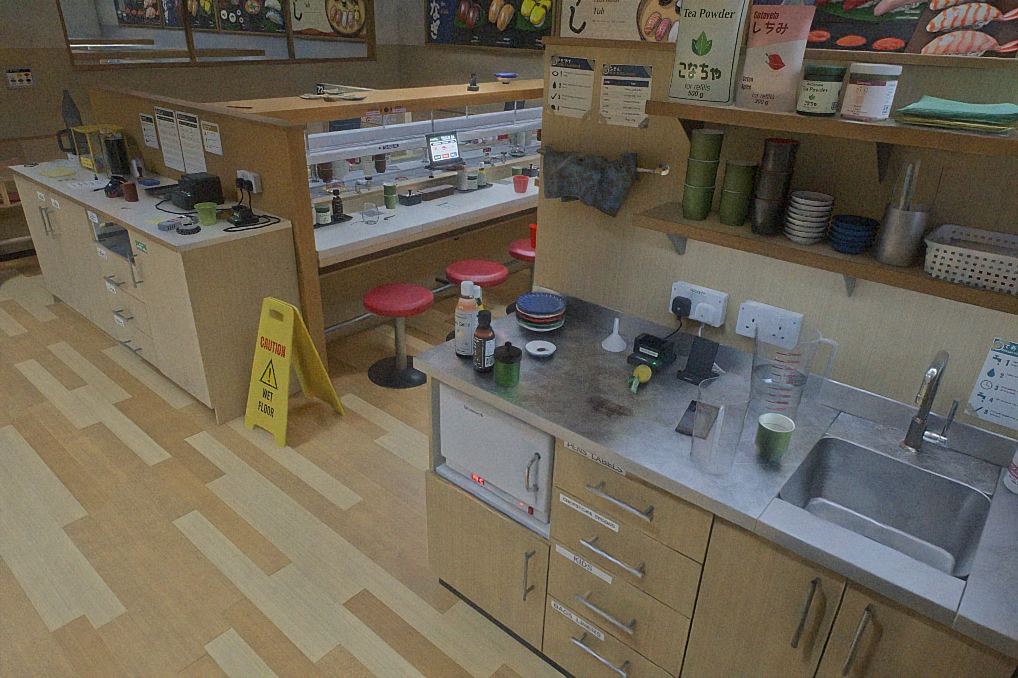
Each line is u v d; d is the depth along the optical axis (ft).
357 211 12.529
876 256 4.390
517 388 5.500
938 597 3.591
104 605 7.029
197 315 9.320
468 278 11.929
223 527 8.136
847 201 4.803
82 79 16.429
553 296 6.696
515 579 6.187
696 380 5.594
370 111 12.490
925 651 3.784
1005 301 3.847
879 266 4.294
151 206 10.488
